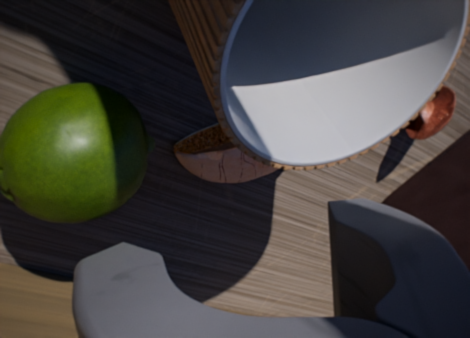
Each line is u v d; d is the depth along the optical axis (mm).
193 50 258
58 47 328
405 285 160
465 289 155
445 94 432
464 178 473
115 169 312
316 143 286
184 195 421
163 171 402
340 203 221
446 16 269
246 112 281
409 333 145
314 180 458
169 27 345
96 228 409
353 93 299
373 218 201
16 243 392
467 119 482
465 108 474
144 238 430
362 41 306
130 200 406
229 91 284
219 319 156
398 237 182
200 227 444
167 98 372
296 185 455
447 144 491
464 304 150
